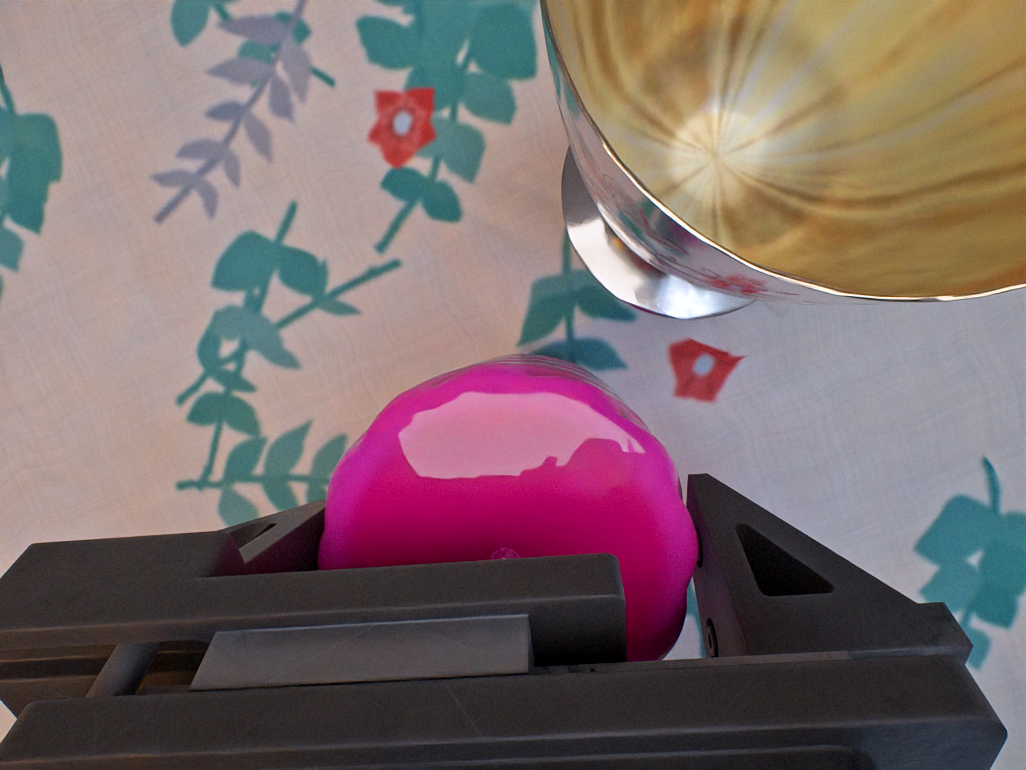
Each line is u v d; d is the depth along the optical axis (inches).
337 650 3.07
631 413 4.95
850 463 7.89
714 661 3.06
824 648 3.80
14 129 8.29
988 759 2.56
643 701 2.60
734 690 2.60
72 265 8.37
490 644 3.01
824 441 7.86
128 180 8.24
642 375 7.98
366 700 2.73
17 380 8.54
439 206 8.01
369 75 7.95
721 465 8.02
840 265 5.14
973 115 4.67
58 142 8.26
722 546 4.58
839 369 7.84
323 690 2.79
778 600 4.12
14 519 8.69
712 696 2.59
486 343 8.10
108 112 8.19
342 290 8.17
